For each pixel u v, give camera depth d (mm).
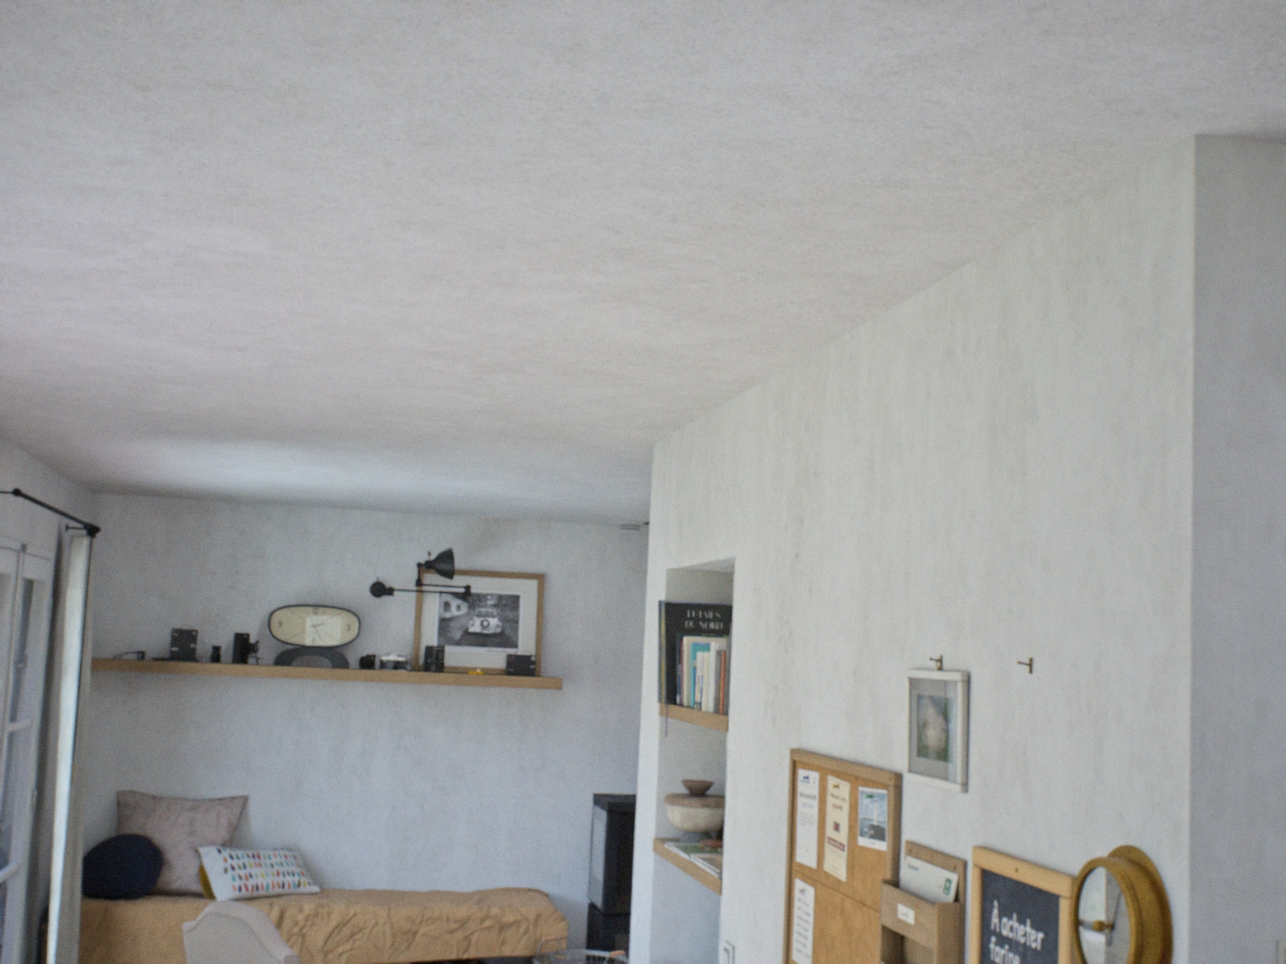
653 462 5026
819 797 3125
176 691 7918
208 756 7919
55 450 6039
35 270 2953
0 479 5729
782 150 2048
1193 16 1571
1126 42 1644
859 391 3081
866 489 3002
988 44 1667
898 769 2740
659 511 4883
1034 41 1653
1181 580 1874
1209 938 1814
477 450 5416
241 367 3934
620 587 8430
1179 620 1872
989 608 2410
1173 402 1919
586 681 8344
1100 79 1750
